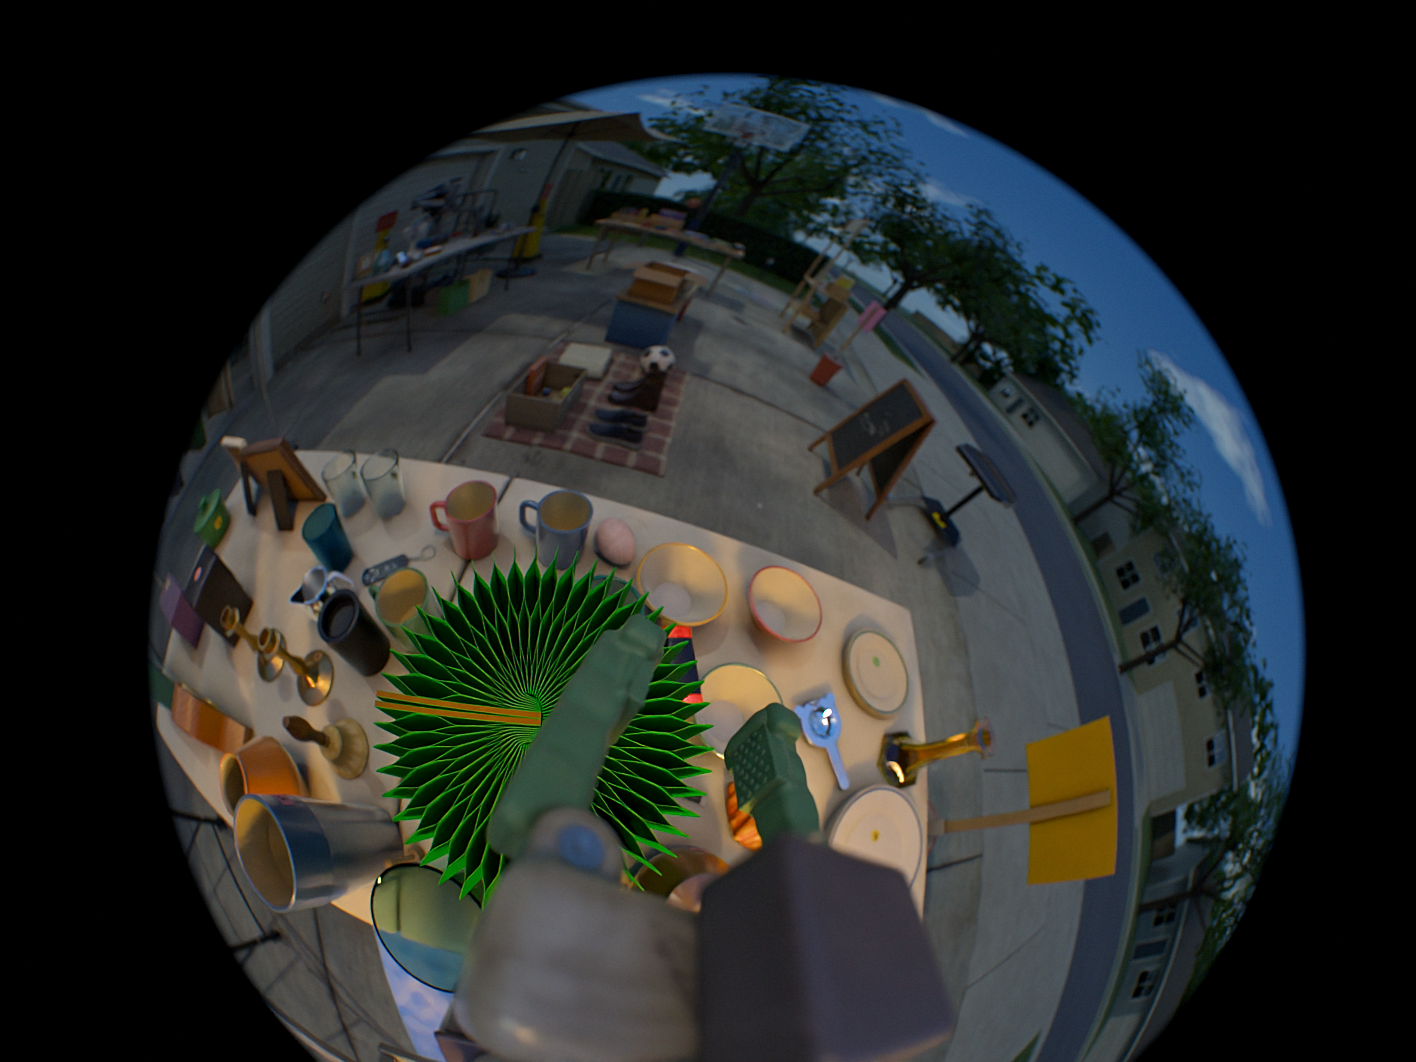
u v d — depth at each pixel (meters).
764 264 5.665
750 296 3.859
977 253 3.642
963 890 1.567
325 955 0.362
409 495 0.456
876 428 1.819
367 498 0.414
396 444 1.138
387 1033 0.329
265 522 0.272
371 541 0.404
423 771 0.160
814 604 0.646
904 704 0.710
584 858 0.057
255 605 0.248
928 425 1.560
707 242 2.421
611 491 1.540
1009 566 3.427
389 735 0.350
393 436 1.137
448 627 0.188
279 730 0.244
